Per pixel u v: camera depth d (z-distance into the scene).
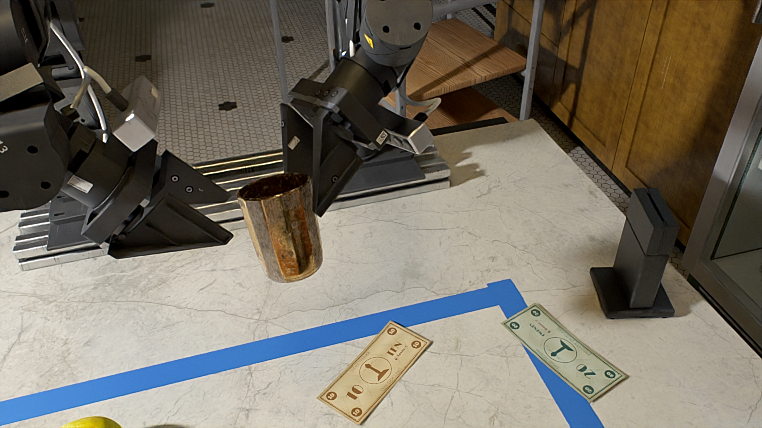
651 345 0.867
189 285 0.976
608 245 1.022
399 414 0.793
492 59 2.112
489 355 0.860
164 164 0.625
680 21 1.800
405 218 1.086
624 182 2.188
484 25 3.502
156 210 0.585
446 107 2.319
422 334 0.890
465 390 0.818
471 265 0.994
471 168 1.194
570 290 0.948
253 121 2.779
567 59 2.410
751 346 1.608
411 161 1.134
